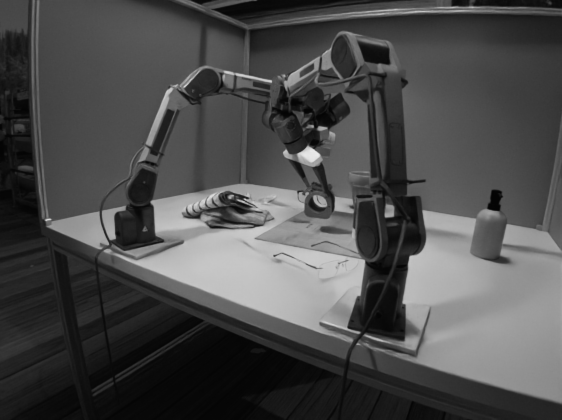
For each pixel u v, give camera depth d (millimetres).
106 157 1056
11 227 3502
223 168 1575
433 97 1196
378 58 490
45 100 851
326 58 561
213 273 654
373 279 458
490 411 388
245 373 1582
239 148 1652
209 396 1420
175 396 1402
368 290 453
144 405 1333
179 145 1319
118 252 724
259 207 1213
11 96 3762
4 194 4848
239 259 730
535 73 1002
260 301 556
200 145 1420
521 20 985
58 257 921
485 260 779
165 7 1125
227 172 1606
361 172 1314
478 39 1072
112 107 1039
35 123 825
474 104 1129
